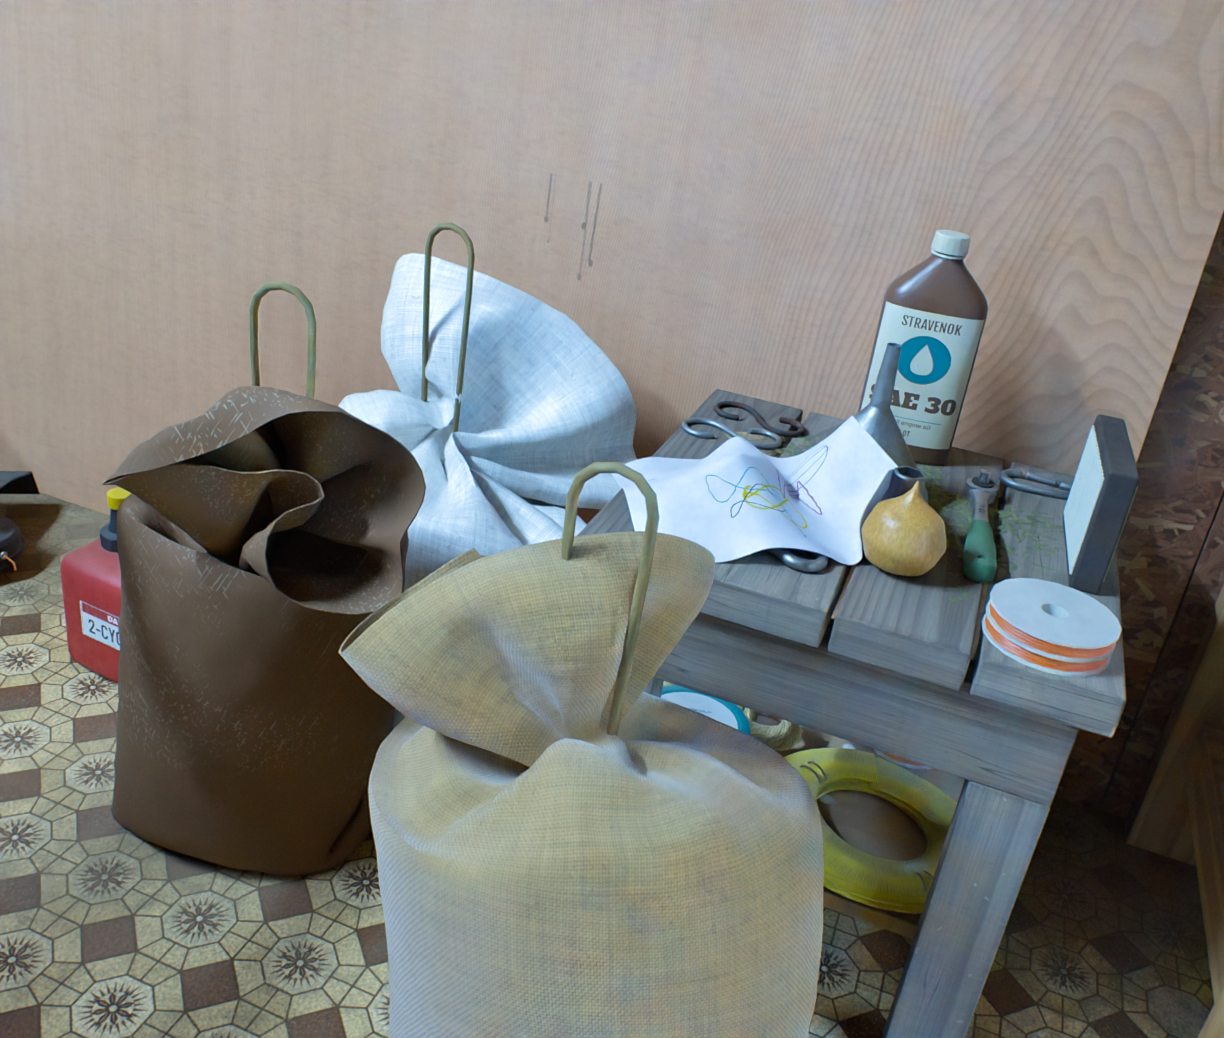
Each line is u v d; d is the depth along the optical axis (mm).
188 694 1056
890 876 1062
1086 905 1284
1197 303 1186
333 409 897
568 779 728
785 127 1242
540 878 714
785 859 767
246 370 1611
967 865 952
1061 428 1242
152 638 1051
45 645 1482
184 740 1081
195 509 965
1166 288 1160
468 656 764
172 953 1080
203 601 1008
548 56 1310
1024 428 1256
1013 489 1154
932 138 1193
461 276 1295
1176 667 1336
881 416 1056
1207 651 1264
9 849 1170
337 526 979
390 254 1468
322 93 1428
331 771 1136
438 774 782
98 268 1646
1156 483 1267
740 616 920
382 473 974
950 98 1174
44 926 1090
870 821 1160
